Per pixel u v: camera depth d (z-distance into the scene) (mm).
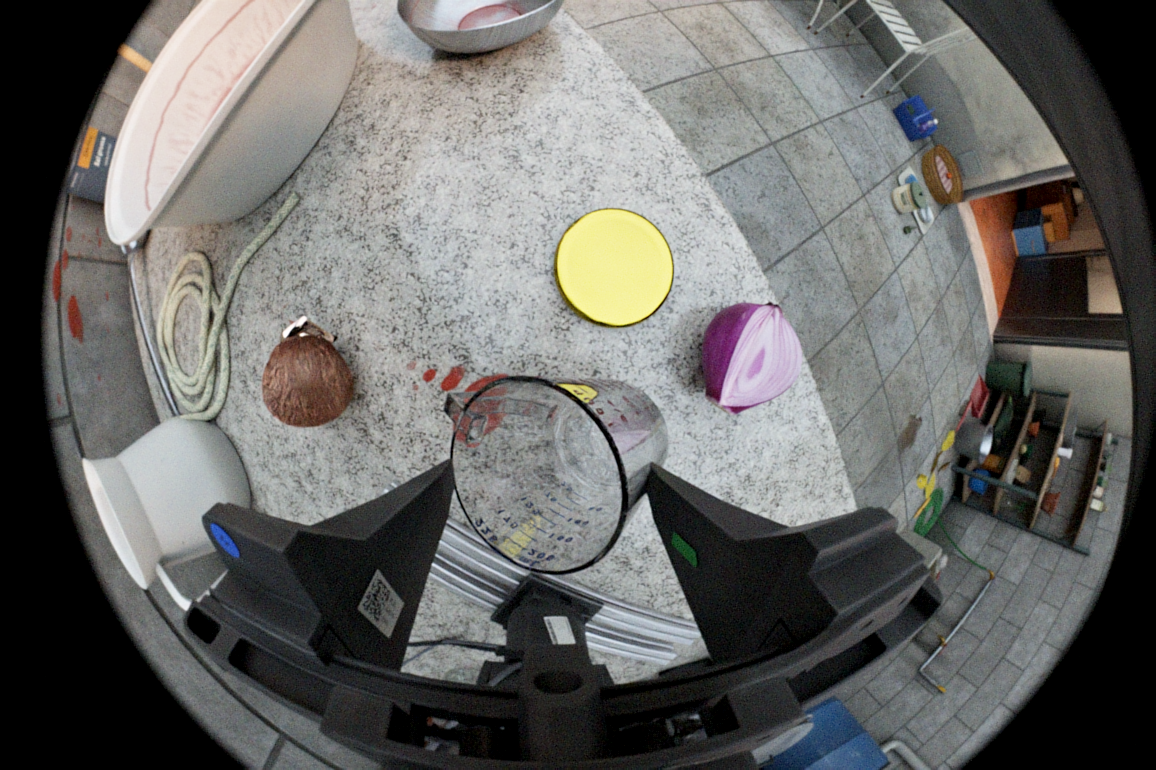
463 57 213
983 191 1127
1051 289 1053
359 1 186
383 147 209
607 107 233
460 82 215
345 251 208
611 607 230
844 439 1214
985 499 1188
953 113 1036
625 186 237
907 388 1280
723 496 258
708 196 247
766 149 1115
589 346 238
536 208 229
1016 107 565
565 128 229
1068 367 760
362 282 212
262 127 121
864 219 1199
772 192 1121
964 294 1381
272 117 124
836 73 1180
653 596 253
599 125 233
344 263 209
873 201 1211
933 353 1316
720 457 256
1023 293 1368
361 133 204
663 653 238
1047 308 1041
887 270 1229
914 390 1292
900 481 1315
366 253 211
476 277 225
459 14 200
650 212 241
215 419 185
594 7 996
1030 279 1340
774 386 200
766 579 54
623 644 231
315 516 207
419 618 222
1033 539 601
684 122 1063
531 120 225
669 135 241
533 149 227
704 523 78
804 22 1151
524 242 229
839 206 1174
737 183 1098
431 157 216
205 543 110
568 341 235
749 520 74
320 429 208
